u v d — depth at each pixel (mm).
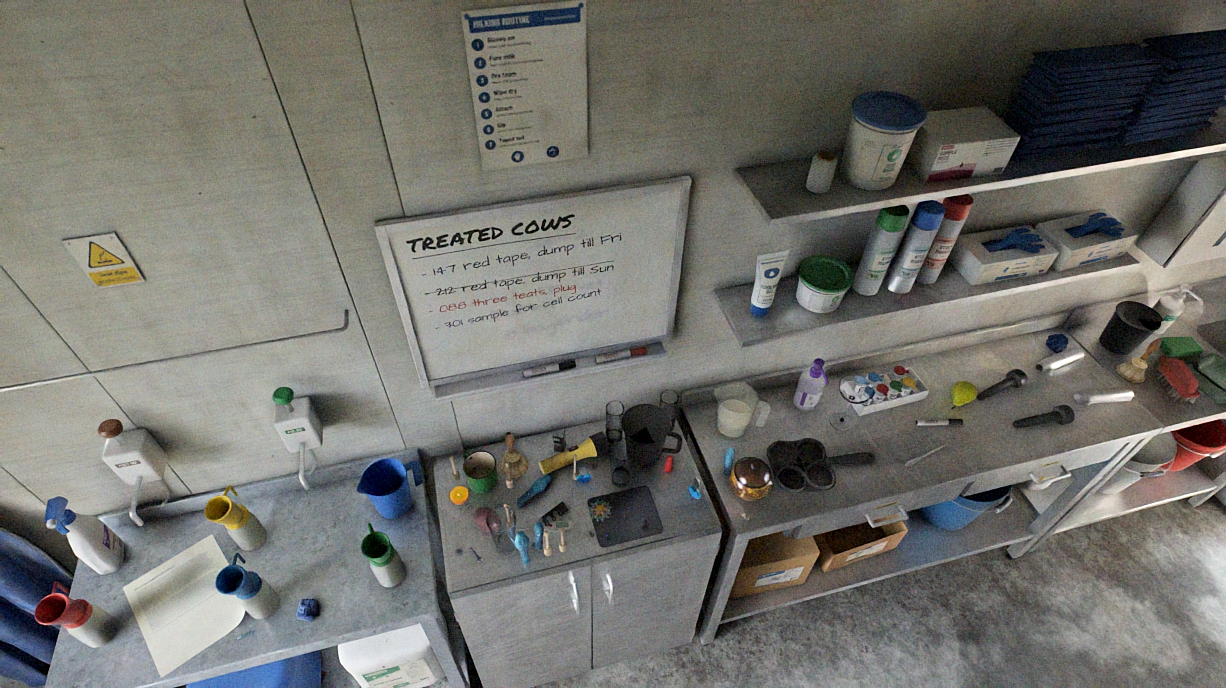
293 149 1207
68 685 1536
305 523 1806
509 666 2105
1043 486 2721
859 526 2555
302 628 1622
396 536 1783
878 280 1710
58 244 1220
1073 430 2030
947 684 2396
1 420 1466
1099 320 2361
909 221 1766
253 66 1093
